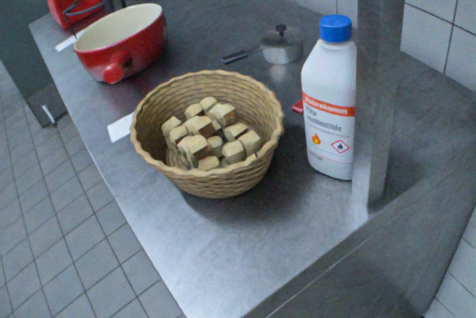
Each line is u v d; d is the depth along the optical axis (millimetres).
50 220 1739
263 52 659
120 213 1710
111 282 1522
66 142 2064
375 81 320
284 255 447
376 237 515
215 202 495
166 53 728
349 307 636
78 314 1455
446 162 509
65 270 1572
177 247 463
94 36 708
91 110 647
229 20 786
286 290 441
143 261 1562
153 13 718
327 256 453
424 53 626
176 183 476
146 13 725
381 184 456
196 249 460
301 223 468
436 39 583
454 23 532
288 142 543
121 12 714
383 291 710
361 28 289
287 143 542
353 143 441
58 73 764
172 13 854
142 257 1572
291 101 594
